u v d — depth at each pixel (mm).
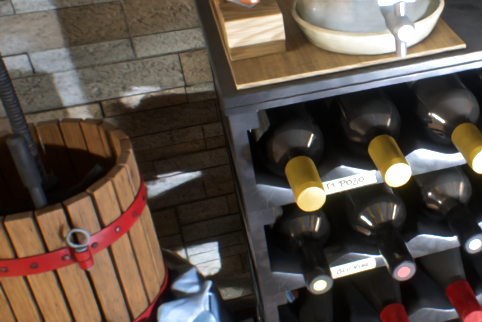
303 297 937
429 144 857
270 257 880
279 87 738
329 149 840
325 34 760
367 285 961
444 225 948
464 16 867
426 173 927
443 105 828
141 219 880
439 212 915
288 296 953
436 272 984
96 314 851
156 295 926
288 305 956
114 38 974
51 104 992
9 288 802
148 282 903
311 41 796
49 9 928
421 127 850
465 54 789
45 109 993
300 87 744
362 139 813
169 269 978
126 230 843
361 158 850
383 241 852
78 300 830
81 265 791
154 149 1073
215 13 883
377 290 950
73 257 799
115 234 828
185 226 1155
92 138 921
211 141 1097
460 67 795
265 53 781
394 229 865
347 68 761
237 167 806
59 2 927
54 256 787
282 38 779
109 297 853
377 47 765
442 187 911
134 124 1043
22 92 972
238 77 744
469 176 1012
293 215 865
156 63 1009
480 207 947
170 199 1124
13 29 930
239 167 776
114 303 862
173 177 1103
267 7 778
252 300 1278
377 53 773
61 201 838
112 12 957
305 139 789
